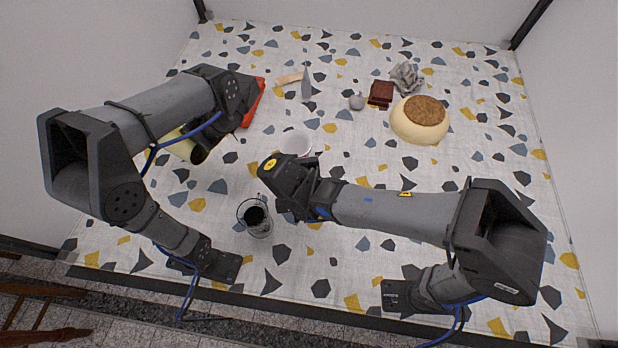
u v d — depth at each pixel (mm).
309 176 432
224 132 538
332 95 916
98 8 673
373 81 949
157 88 359
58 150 298
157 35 888
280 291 620
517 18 953
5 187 534
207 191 740
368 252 664
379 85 892
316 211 435
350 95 916
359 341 1315
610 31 657
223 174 766
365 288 624
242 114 505
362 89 930
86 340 1309
